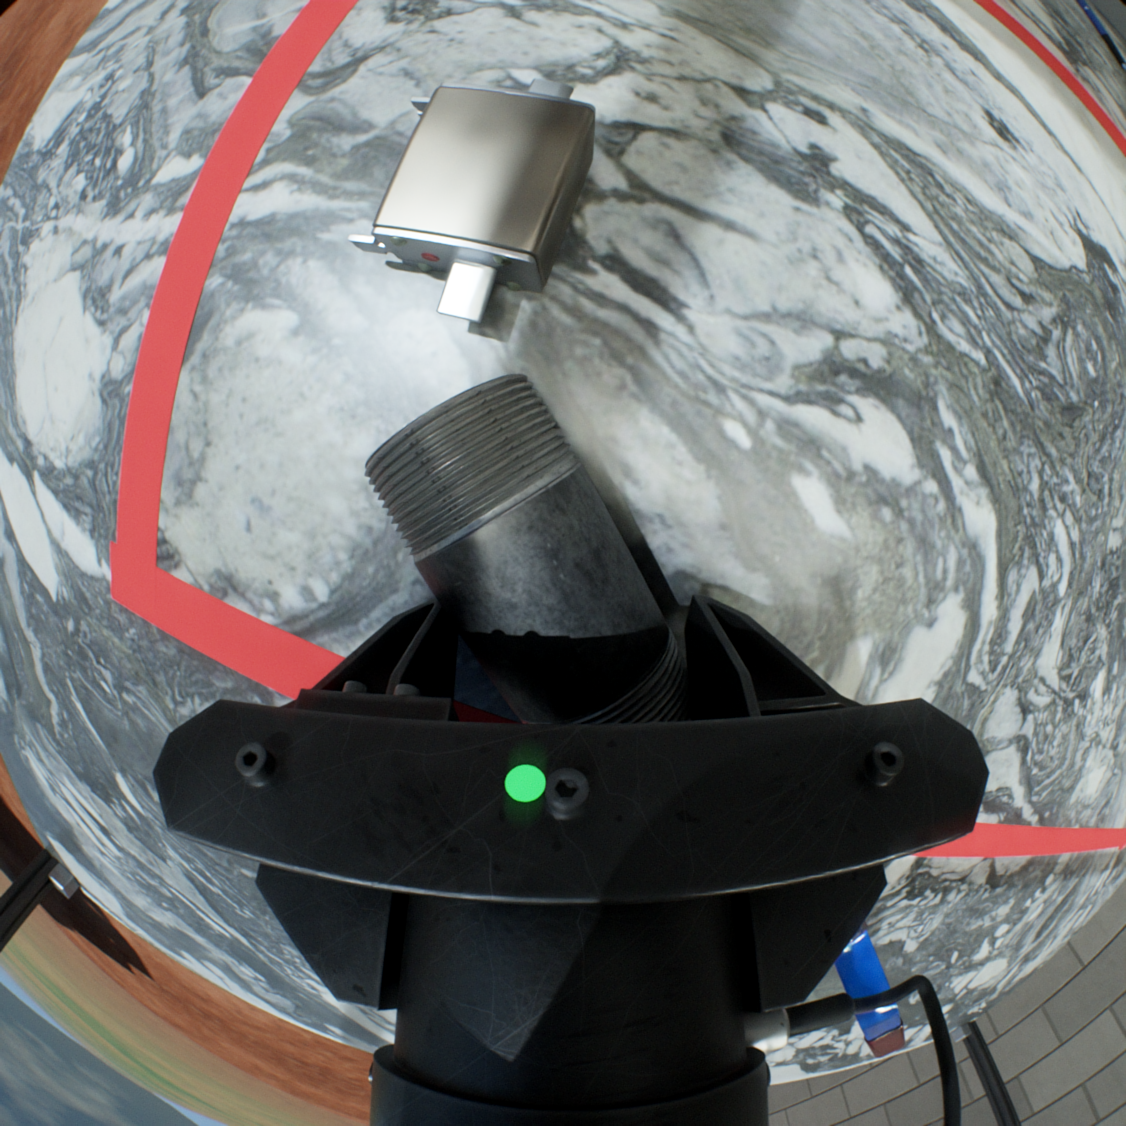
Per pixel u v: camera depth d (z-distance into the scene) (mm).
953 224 104
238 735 50
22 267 101
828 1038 299
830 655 154
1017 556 141
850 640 153
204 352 126
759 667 108
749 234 114
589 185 111
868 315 119
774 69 91
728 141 104
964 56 69
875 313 119
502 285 122
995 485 133
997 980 318
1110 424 119
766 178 107
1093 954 481
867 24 74
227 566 149
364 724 53
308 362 128
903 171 100
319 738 51
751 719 53
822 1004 55
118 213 102
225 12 68
